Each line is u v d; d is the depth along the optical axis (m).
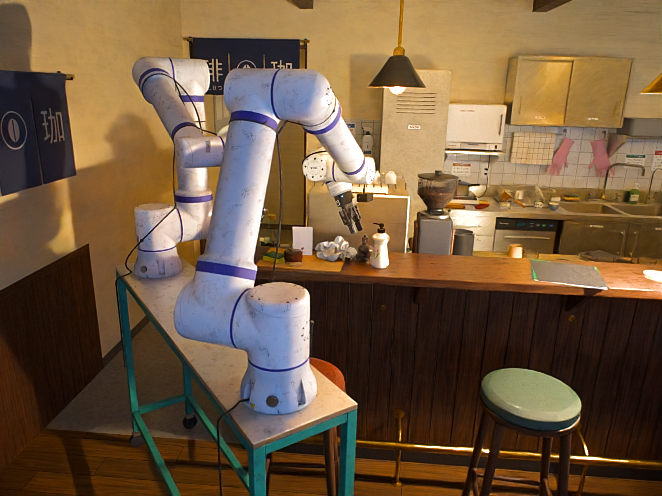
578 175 4.272
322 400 1.312
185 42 4.234
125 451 2.476
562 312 2.163
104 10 3.014
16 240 2.353
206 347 1.565
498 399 1.692
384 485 2.303
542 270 2.007
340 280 1.931
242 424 1.211
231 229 1.302
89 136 2.917
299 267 1.976
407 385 2.328
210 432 2.326
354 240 2.241
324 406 1.288
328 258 2.043
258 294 1.244
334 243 2.132
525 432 1.621
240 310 1.241
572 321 2.171
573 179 4.284
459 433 2.379
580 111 3.857
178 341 1.597
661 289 1.851
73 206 2.792
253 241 1.341
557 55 4.026
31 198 2.443
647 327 2.151
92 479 2.296
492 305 2.181
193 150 1.601
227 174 1.326
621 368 2.216
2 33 2.204
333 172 1.882
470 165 4.318
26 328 2.448
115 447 2.502
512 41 4.024
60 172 2.577
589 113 3.856
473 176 4.347
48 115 2.461
